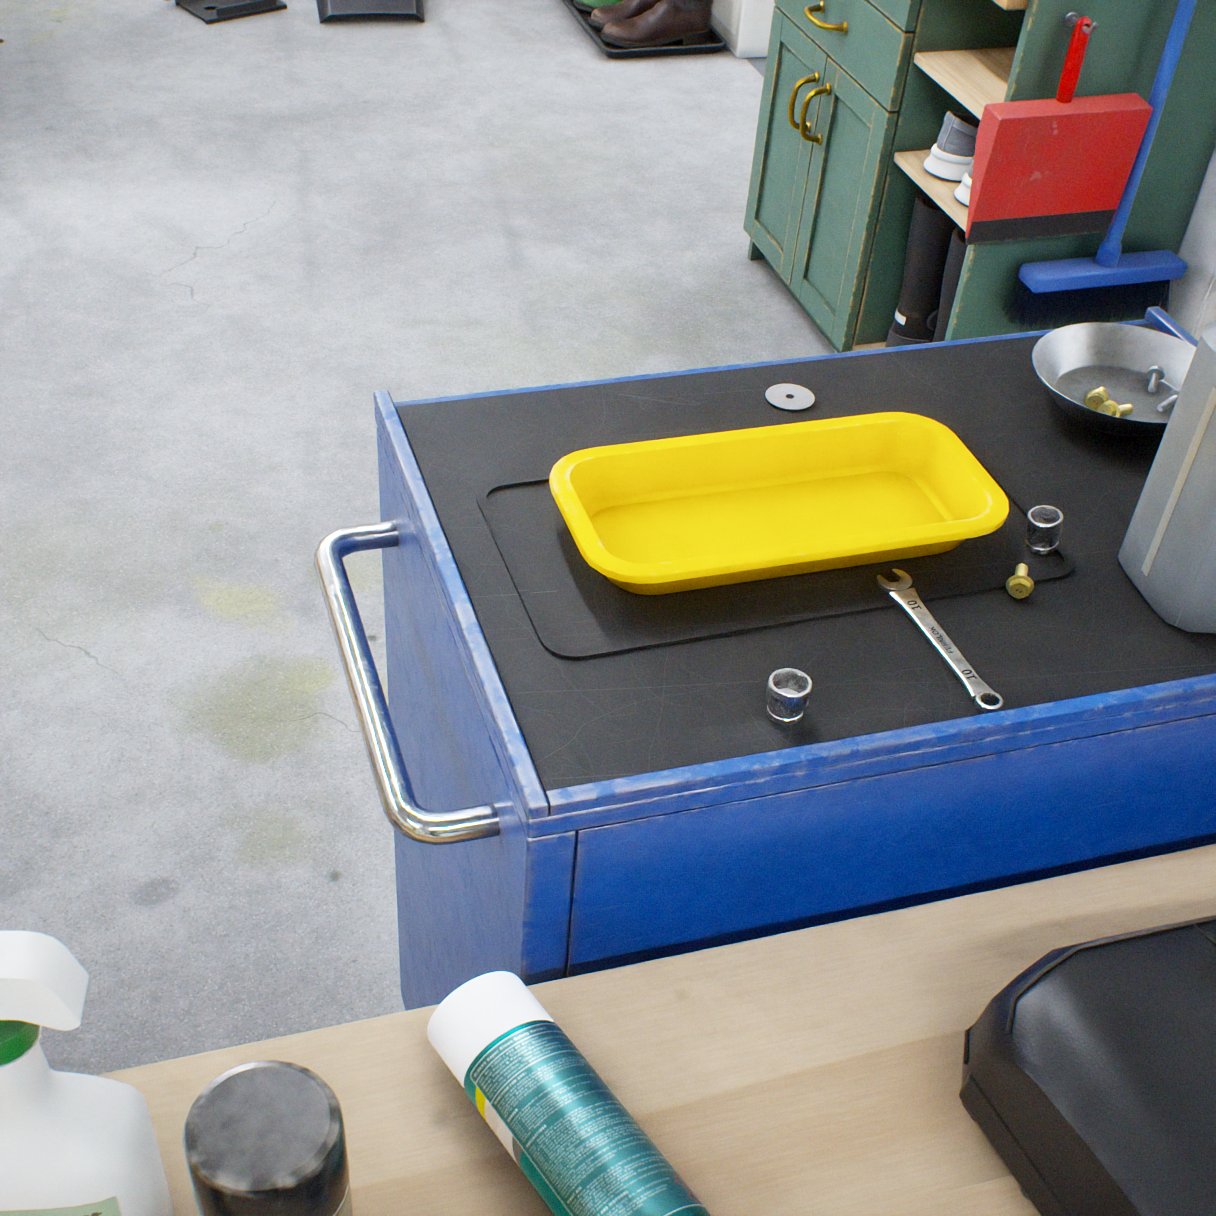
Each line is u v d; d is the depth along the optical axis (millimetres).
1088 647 1045
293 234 3357
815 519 1132
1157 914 1016
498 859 1022
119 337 3007
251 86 3930
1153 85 2339
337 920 1990
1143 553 1078
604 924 999
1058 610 1073
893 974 968
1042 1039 822
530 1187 848
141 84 3903
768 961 970
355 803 2141
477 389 2938
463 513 1119
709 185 3649
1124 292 2568
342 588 1157
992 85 2496
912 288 2792
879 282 2884
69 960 660
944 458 1151
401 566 1225
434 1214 833
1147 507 1067
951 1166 871
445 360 3009
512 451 1180
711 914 1026
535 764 936
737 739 962
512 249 3360
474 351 3039
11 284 3134
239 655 2351
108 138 3661
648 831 946
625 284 3272
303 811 2125
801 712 971
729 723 972
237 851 2066
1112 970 853
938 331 2723
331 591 1155
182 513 2604
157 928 1965
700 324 3165
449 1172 852
